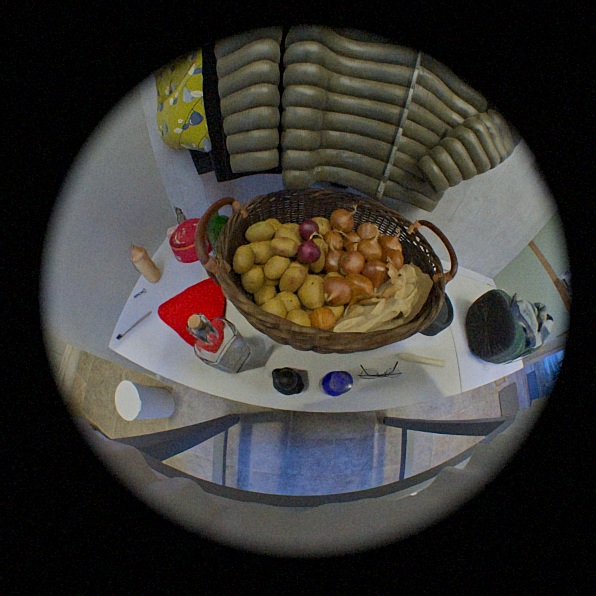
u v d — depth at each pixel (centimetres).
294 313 32.8
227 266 28.5
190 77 13.2
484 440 13.0
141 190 38.4
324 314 34.0
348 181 40.4
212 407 67.0
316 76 15.4
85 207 18.2
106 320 32.2
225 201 32.7
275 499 10.6
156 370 33.4
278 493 45.4
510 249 52.1
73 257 18.1
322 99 20.5
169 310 43.0
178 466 43.1
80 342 20.7
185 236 49.1
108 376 56.8
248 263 35.5
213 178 50.1
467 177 25.5
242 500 9.2
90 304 25.6
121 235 35.5
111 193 25.9
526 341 28.2
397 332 23.4
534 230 35.5
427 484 8.8
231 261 38.6
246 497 10.0
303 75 15.0
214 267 26.6
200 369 36.5
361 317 34.6
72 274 18.4
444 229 57.7
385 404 36.2
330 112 25.5
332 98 22.0
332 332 24.0
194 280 50.6
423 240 39.5
